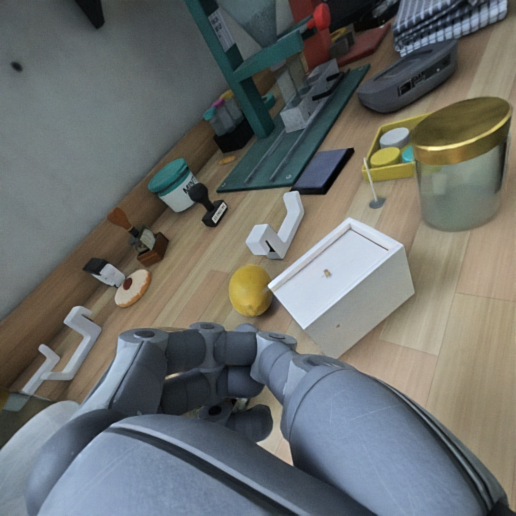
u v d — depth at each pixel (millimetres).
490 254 224
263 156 530
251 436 117
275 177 464
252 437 117
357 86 548
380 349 220
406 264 208
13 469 286
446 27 467
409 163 309
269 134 602
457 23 452
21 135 478
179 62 665
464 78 390
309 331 197
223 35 488
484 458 158
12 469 286
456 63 391
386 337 224
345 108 519
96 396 64
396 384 200
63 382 417
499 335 188
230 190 535
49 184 512
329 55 705
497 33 418
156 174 593
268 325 291
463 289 217
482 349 188
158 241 512
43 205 509
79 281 546
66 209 535
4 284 484
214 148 740
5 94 461
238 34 780
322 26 399
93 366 404
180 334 107
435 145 206
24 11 468
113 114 575
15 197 481
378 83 423
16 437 289
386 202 317
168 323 379
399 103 405
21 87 473
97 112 554
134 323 421
